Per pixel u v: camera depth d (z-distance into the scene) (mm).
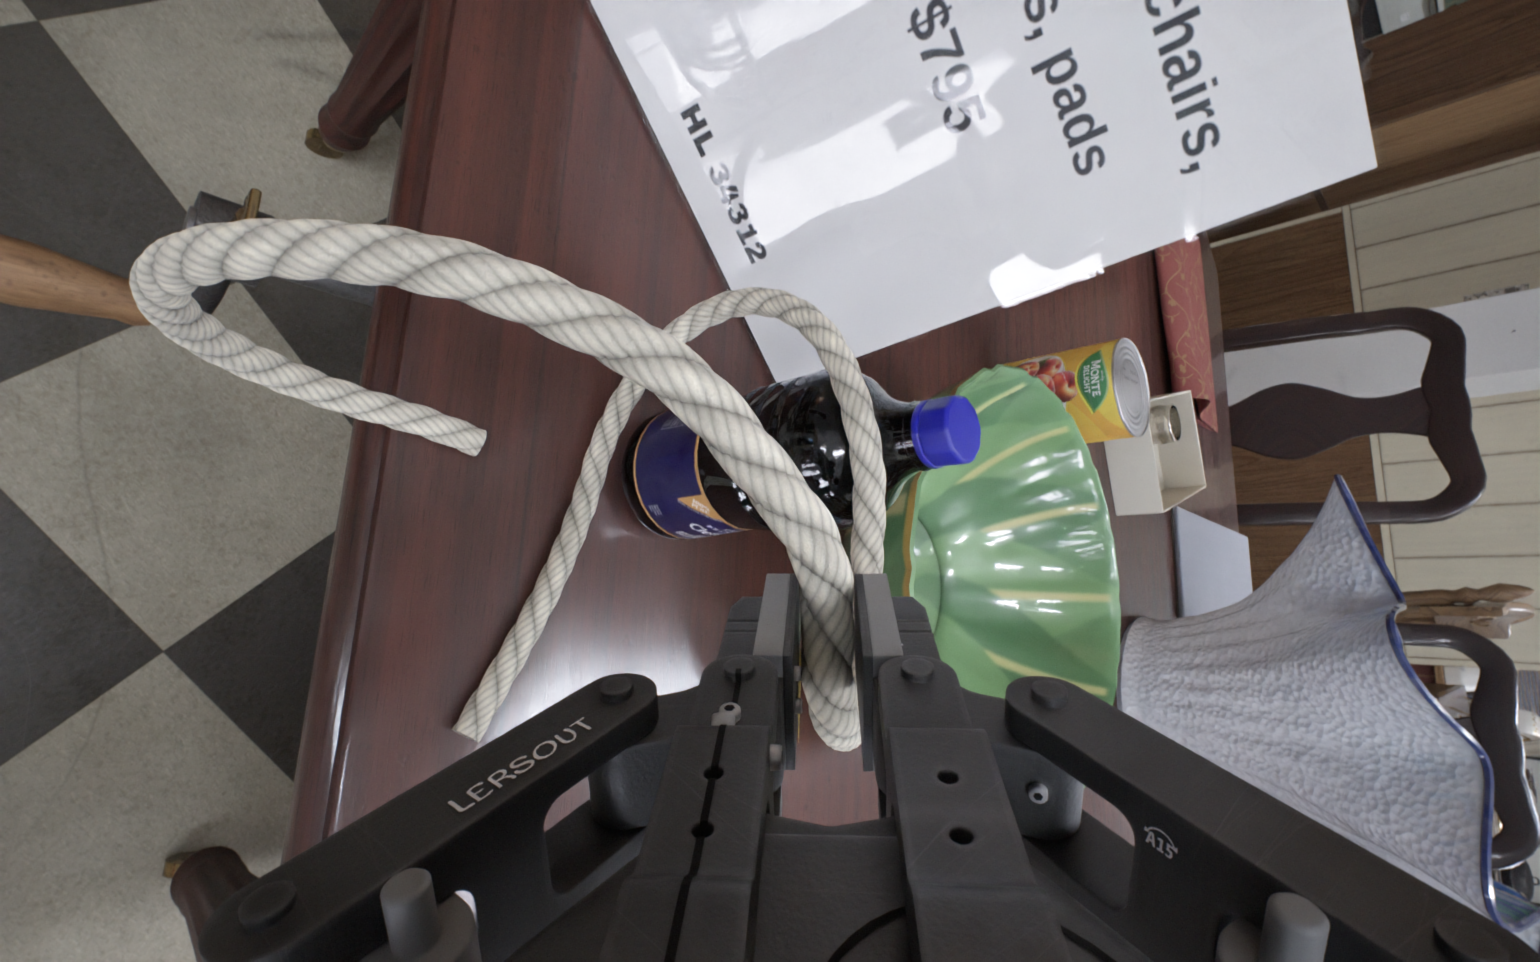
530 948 73
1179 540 910
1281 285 2636
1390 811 544
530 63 339
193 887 692
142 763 789
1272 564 2508
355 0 1034
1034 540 524
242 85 924
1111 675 487
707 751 91
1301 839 81
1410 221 2410
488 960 92
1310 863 78
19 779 724
